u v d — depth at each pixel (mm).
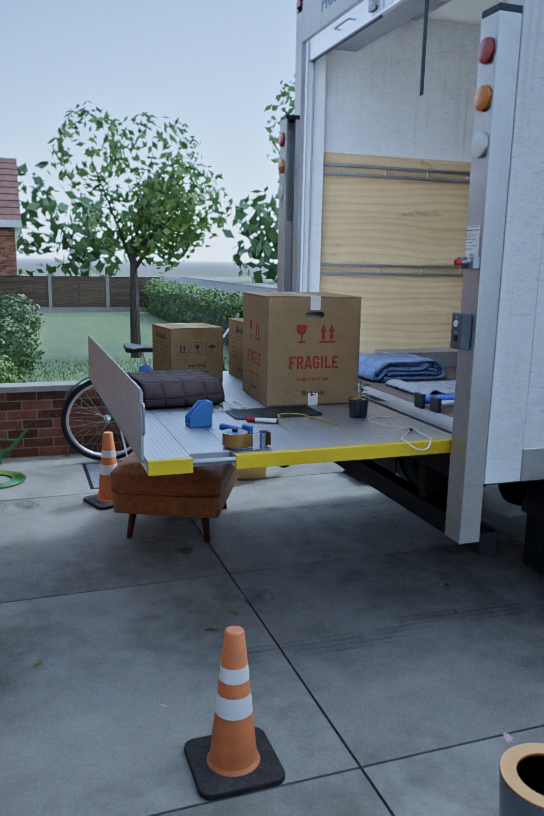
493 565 3821
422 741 2405
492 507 4733
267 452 2576
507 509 4700
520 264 2608
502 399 2701
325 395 3442
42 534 4134
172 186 11175
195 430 2887
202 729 2445
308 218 4438
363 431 2928
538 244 2616
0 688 2657
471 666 2858
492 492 5045
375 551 3977
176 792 2155
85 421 5814
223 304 13491
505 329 2643
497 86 2441
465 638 3071
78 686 2678
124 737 2398
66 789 2160
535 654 2956
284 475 5354
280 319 3304
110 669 2791
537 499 3328
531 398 2743
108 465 4613
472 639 3064
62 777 2209
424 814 2088
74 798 2125
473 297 2607
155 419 3077
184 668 2807
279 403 3386
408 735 2434
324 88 4309
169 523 4341
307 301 3323
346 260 4634
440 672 2812
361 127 4494
